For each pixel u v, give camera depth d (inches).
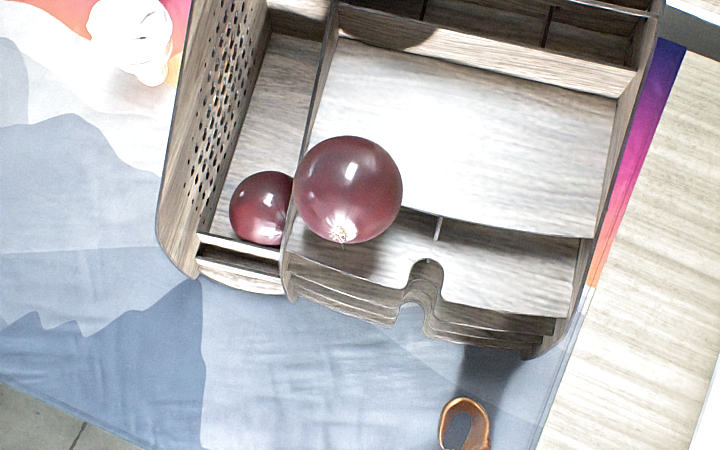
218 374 31.48
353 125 25.08
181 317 32.08
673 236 33.57
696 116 35.15
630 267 33.15
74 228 33.02
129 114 34.51
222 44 27.78
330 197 21.60
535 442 31.04
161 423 30.91
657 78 35.59
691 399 31.69
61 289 32.29
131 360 31.56
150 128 34.35
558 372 31.82
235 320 32.10
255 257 31.57
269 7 33.12
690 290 32.93
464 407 28.18
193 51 24.82
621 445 31.13
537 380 31.71
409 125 25.13
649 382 31.84
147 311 32.12
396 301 26.76
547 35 26.14
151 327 31.94
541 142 25.07
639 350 32.19
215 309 32.21
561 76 25.01
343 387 31.45
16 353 31.54
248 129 33.54
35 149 33.95
